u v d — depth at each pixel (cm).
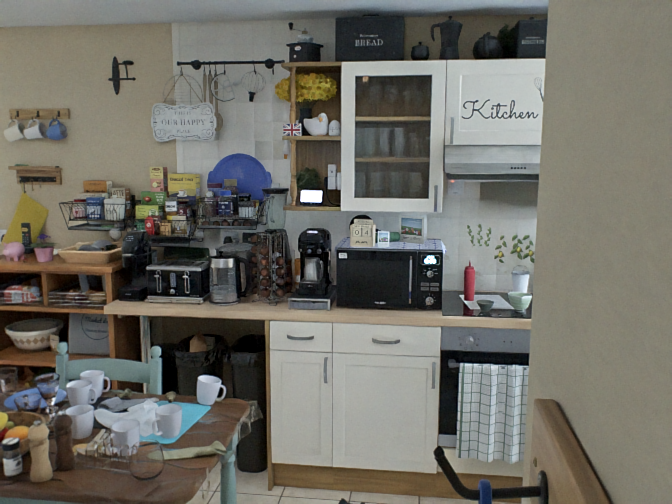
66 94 354.0
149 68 345.6
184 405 225.1
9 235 362.2
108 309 304.4
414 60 303.4
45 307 323.9
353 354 292.2
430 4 296.0
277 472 312.4
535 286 59.6
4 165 365.7
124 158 355.7
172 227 335.1
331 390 296.5
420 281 292.5
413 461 297.0
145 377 245.8
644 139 31.5
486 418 282.9
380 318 287.8
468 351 288.1
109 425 204.4
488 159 286.7
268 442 304.9
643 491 30.5
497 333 283.8
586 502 34.8
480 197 333.2
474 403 285.5
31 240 357.5
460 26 299.7
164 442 196.5
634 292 32.4
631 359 32.6
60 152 360.1
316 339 293.3
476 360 287.0
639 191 32.0
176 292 307.5
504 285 339.1
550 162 54.1
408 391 292.2
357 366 293.4
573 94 46.4
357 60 305.1
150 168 342.7
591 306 40.3
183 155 350.1
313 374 296.9
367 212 342.2
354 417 297.7
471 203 334.3
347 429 299.2
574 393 44.1
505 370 280.7
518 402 282.0
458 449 289.1
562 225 49.0
